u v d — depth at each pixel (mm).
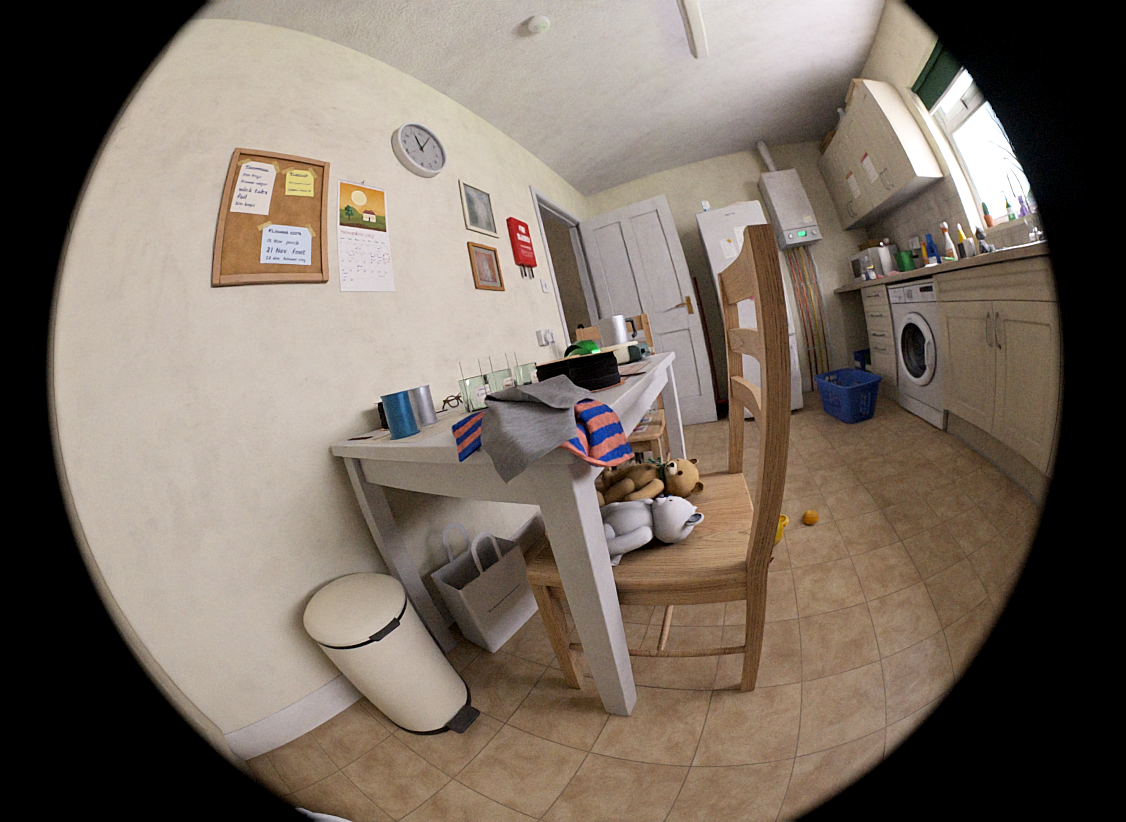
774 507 339
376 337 879
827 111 1320
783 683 331
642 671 548
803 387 2406
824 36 540
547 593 506
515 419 379
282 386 594
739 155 2293
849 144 1209
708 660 513
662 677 508
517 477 434
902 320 1100
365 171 854
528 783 233
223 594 290
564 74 1290
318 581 537
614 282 2685
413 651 440
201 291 393
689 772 194
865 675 189
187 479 315
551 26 897
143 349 241
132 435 191
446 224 1222
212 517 348
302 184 627
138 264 200
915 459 771
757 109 1562
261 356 549
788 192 1962
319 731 244
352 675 341
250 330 524
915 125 491
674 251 2390
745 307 2074
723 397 2803
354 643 353
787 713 239
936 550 322
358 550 675
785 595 612
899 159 737
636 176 2766
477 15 744
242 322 504
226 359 460
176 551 222
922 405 979
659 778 202
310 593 502
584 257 2803
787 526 918
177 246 308
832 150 1500
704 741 269
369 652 365
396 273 973
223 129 331
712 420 2455
